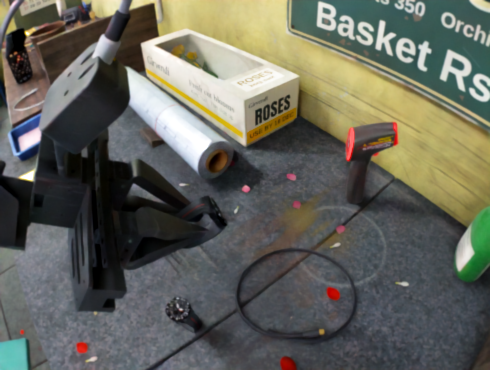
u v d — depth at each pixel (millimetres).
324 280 439
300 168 602
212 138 545
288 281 441
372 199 550
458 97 403
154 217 221
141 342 376
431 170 515
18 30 950
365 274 442
